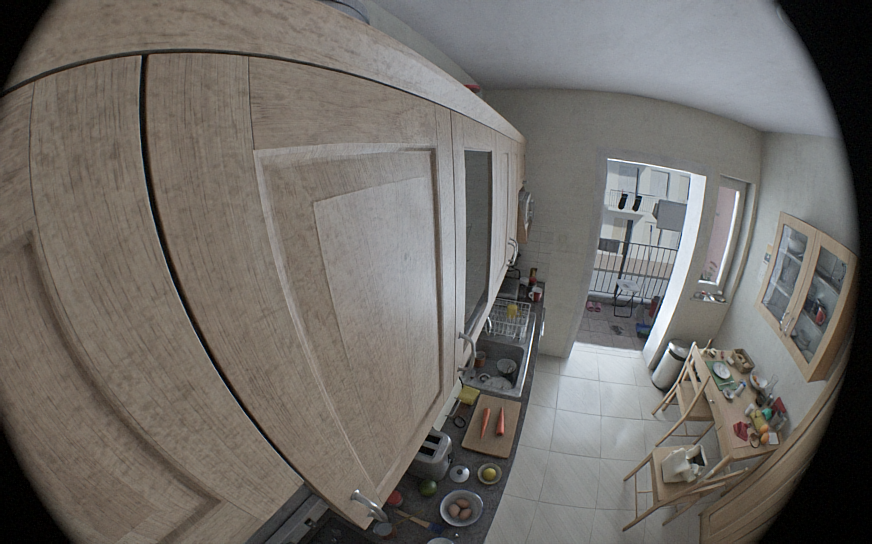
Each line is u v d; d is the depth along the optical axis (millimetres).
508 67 1296
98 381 58
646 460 925
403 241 335
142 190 83
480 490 753
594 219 1877
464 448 947
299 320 205
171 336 104
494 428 1011
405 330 371
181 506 81
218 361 133
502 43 954
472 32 863
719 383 850
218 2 72
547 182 1980
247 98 126
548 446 1566
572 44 825
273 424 171
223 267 135
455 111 452
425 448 824
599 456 1338
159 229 107
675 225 2157
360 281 266
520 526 1017
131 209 79
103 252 67
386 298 315
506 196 1094
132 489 51
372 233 274
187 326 114
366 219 262
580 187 1855
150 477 70
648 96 1237
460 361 703
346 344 255
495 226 904
